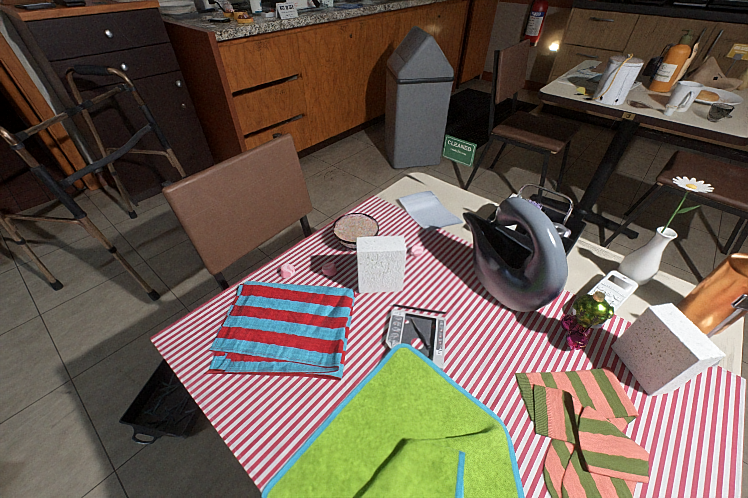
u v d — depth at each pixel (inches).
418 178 36.70
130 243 72.44
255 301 23.57
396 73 79.68
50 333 55.75
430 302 23.99
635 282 24.18
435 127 89.23
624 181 91.97
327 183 90.73
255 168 34.42
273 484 15.82
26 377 50.11
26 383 49.43
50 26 57.83
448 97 84.29
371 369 20.21
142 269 66.70
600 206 83.19
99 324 57.09
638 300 24.24
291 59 80.88
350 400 18.74
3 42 65.31
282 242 72.83
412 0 102.25
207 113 83.60
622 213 81.06
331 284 25.22
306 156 102.14
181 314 58.67
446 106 85.80
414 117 86.24
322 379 19.73
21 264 67.63
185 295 61.83
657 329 18.05
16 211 80.88
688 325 17.51
